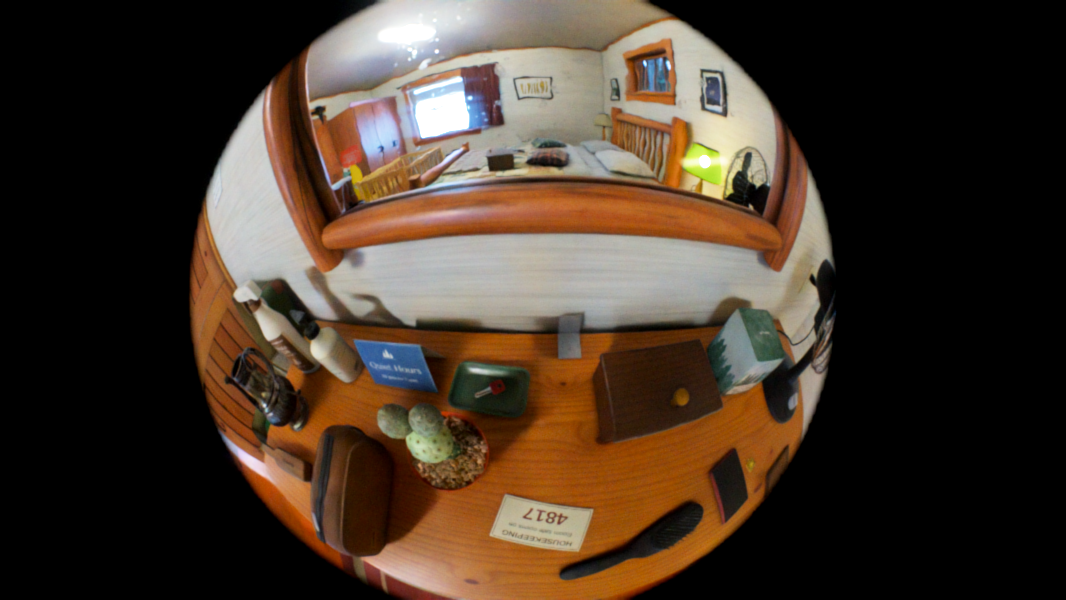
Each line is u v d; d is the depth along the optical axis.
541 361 0.389
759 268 0.268
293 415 0.264
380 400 0.350
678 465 0.219
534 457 0.277
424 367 0.333
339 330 0.475
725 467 0.172
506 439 0.301
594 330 0.442
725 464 0.176
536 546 0.173
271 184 0.220
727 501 0.118
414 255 0.343
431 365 0.400
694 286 0.331
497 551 0.170
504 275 0.359
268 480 0.483
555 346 0.407
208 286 0.295
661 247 0.289
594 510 0.205
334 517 0.110
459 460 0.223
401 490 0.237
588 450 0.274
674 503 0.174
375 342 0.323
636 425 0.224
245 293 0.212
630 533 0.161
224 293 0.439
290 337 0.318
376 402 0.347
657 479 0.215
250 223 0.276
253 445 0.402
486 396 0.347
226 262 0.391
